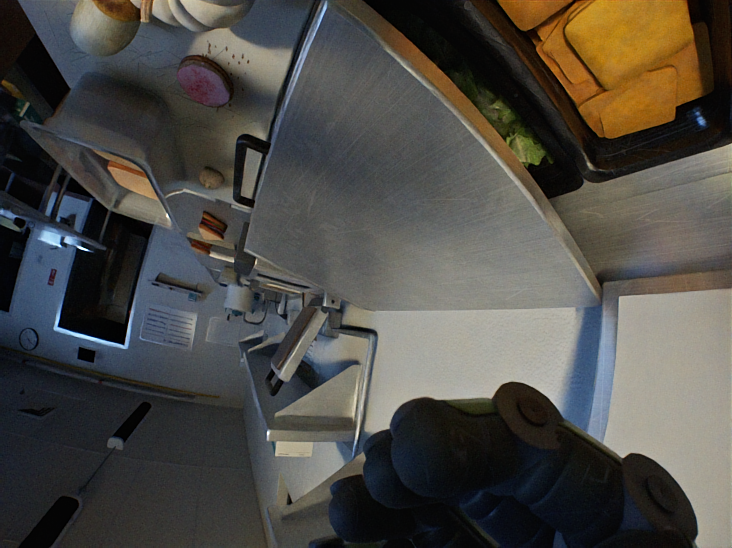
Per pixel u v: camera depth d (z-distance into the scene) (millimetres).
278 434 669
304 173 238
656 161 196
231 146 356
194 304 3903
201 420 3190
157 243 3629
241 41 190
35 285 2464
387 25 111
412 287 446
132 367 3246
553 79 194
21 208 975
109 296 4107
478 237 242
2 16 267
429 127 149
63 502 922
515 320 447
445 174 183
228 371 4097
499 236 228
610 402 198
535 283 281
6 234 3744
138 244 4711
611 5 114
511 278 293
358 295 637
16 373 1954
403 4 141
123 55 187
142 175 333
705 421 123
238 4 120
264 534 1564
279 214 345
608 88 175
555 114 196
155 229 3617
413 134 159
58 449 1379
